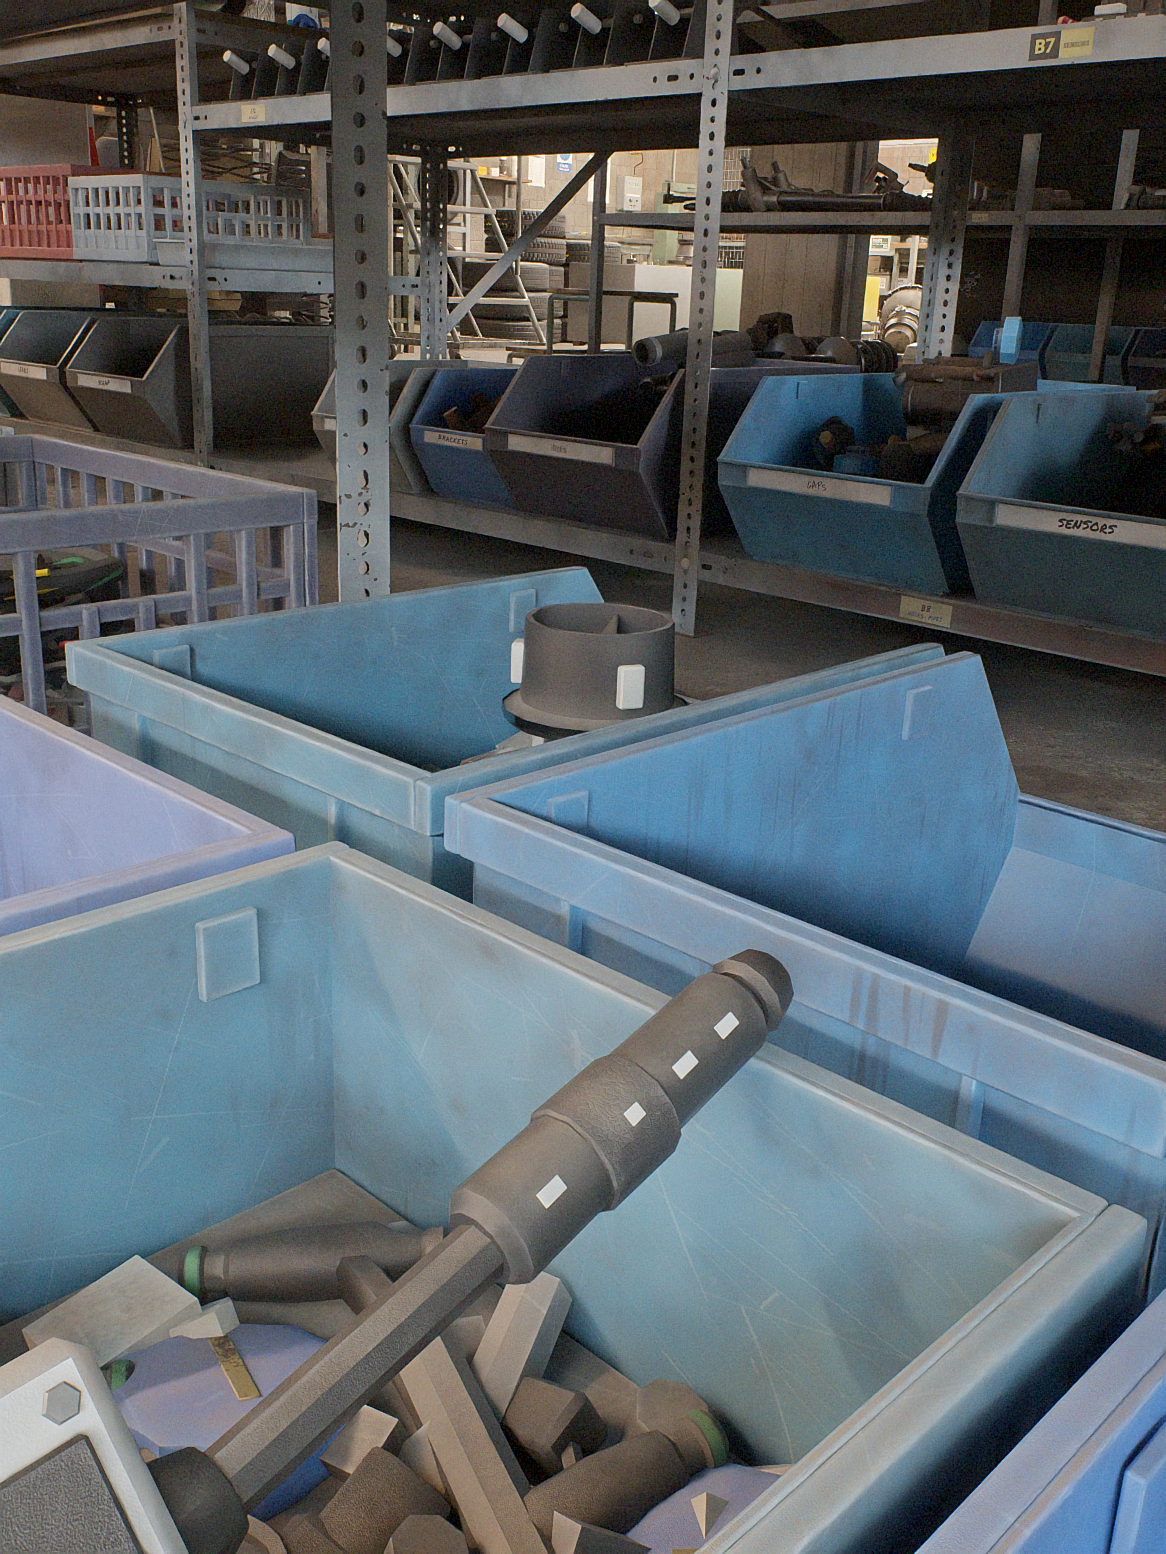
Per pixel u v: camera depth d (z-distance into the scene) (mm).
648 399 2305
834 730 612
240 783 576
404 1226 404
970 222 4076
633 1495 315
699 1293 345
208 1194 418
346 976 425
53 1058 370
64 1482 205
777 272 6372
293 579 990
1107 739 1617
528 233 2890
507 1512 308
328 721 749
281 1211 426
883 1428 215
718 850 573
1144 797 1431
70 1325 363
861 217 4309
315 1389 240
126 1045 385
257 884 403
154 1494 216
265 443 2990
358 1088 433
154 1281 373
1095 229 4252
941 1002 351
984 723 707
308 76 2437
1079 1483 208
